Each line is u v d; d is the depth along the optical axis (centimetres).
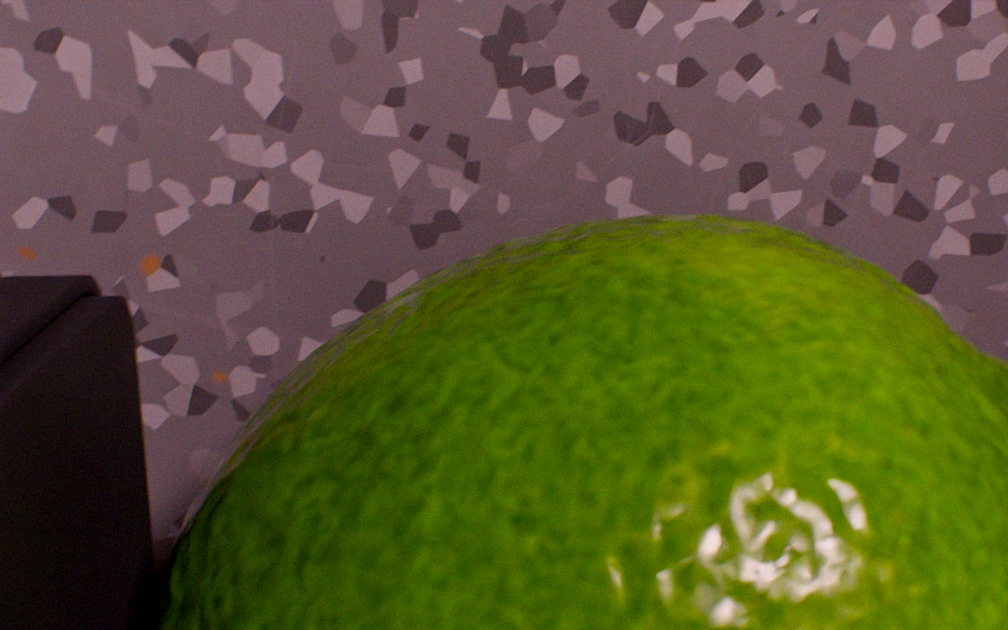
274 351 13.0
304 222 12.7
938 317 10.2
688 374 8.7
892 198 13.1
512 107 12.6
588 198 12.9
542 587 8.3
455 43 12.4
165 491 13.2
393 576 8.5
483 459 8.6
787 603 8.2
